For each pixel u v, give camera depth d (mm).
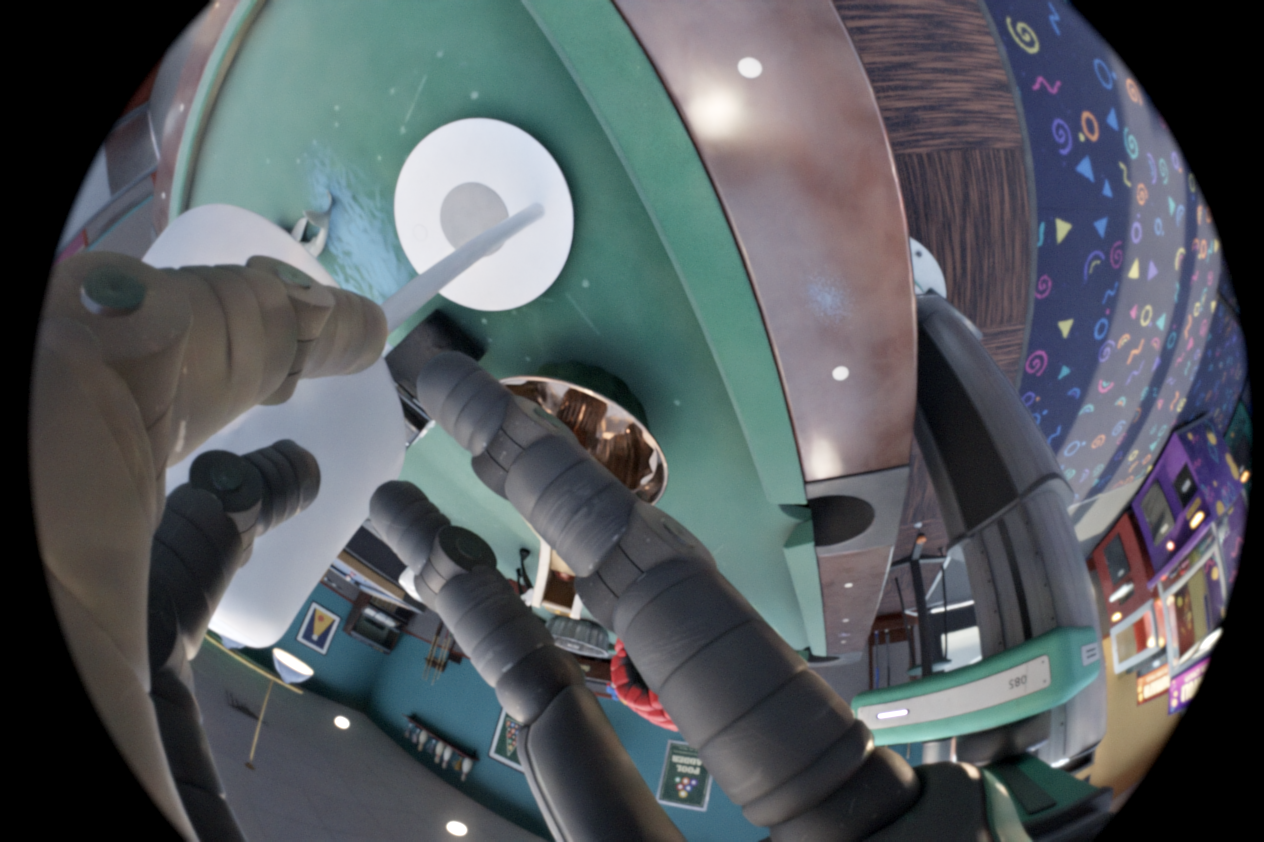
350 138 217
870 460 355
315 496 61
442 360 68
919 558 1773
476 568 74
